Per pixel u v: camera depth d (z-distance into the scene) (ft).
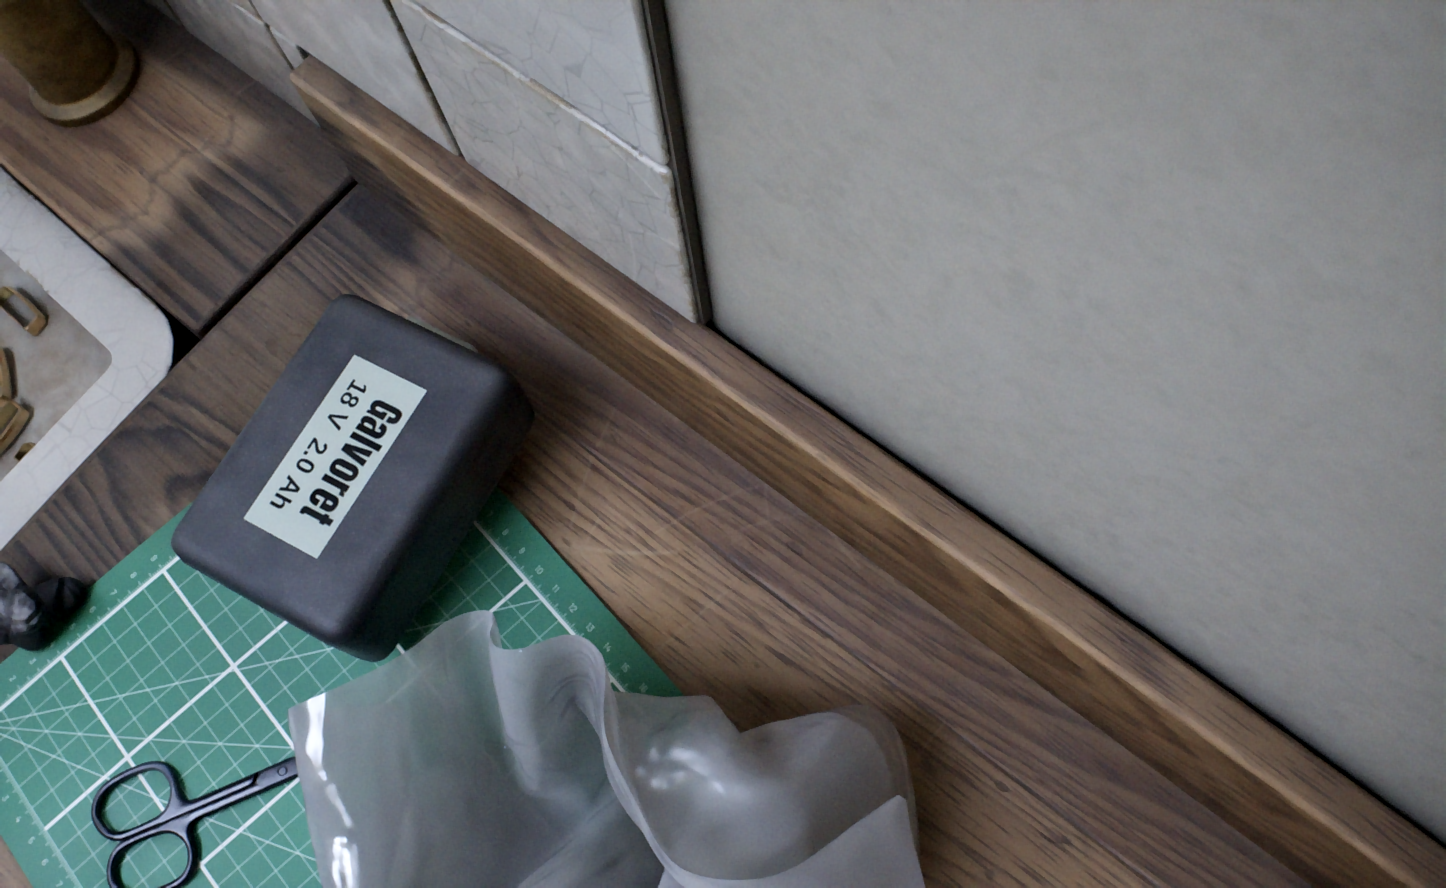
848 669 1.301
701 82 0.821
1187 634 1.034
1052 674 1.201
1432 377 0.554
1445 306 0.511
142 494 1.439
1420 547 0.675
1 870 1.288
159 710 1.332
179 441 1.460
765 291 1.055
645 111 0.861
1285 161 0.511
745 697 1.298
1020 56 0.576
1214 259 0.600
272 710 1.323
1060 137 0.606
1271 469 0.723
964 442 1.024
